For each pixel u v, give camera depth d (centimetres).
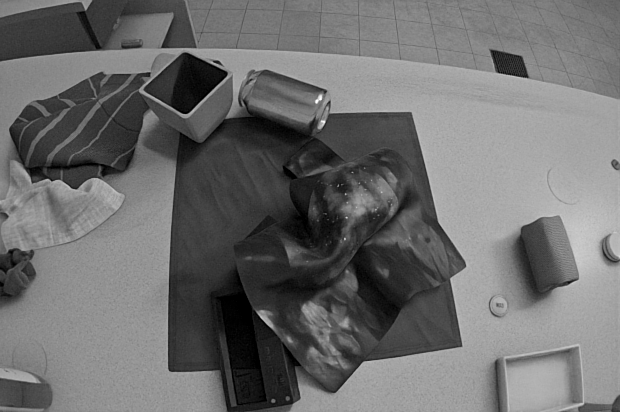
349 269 45.7
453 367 41.4
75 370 39.3
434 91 58.7
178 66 49.3
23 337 40.3
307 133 50.7
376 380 40.7
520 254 47.6
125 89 55.9
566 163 54.1
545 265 42.6
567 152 55.1
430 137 54.8
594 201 51.5
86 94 55.0
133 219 47.8
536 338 42.8
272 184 50.6
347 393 40.1
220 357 39.9
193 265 45.6
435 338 42.8
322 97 48.7
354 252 41.9
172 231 47.2
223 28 190.2
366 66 60.3
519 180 52.4
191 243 46.7
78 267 44.7
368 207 42.2
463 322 43.7
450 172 52.4
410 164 52.6
